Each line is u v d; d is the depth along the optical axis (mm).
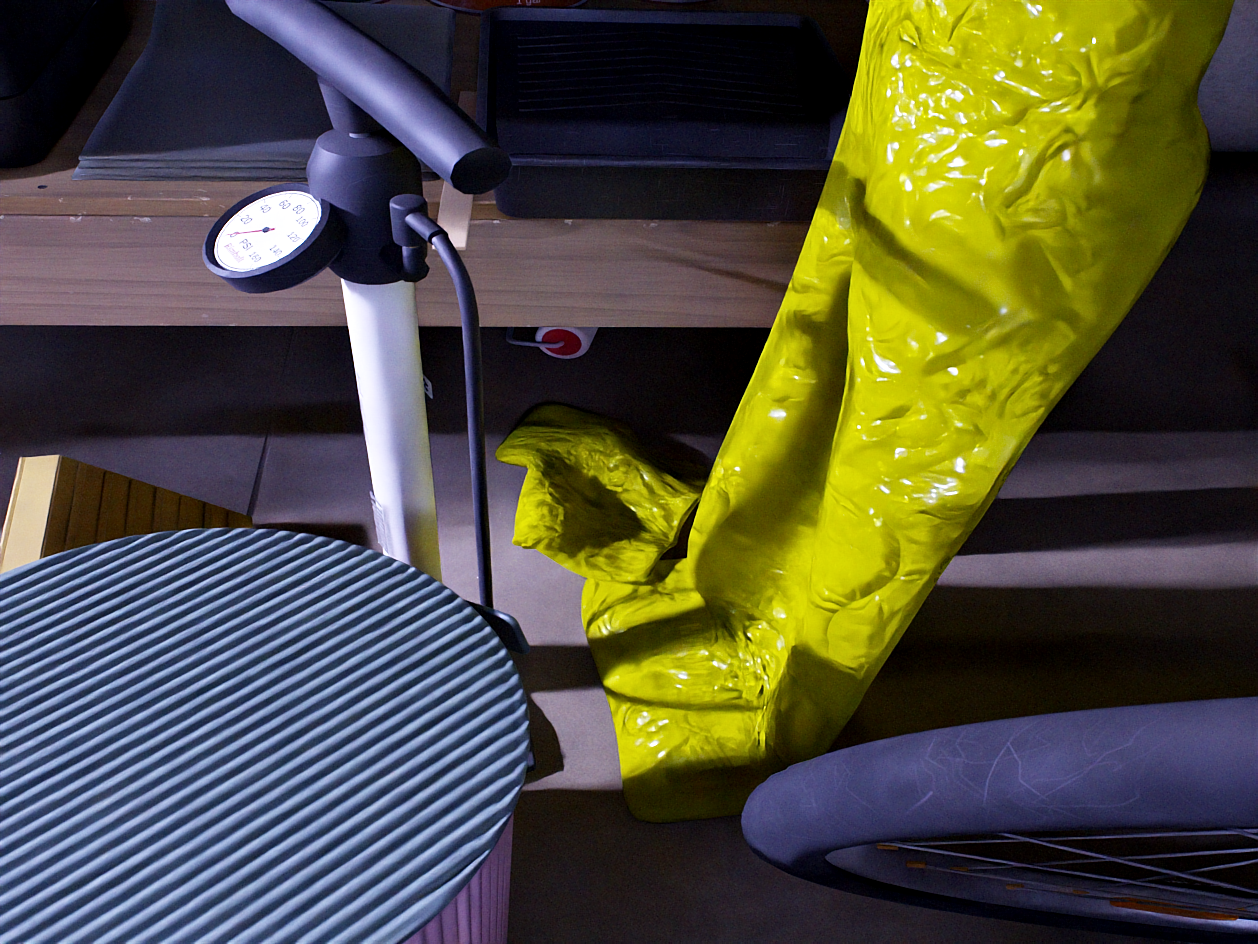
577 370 1329
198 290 958
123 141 933
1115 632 1056
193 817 525
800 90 1015
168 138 939
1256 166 1822
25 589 626
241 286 606
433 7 1149
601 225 930
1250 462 1254
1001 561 1120
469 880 509
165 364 1304
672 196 874
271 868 508
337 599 627
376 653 600
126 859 508
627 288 980
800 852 525
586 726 952
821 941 820
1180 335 1440
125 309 969
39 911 489
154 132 946
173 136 942
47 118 923
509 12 1068
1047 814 377
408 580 642
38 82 899
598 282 974
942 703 986
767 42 1066
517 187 860
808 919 832
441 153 493
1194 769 340
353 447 1208
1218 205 1714
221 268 606
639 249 950
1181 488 1216
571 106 978
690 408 1284
